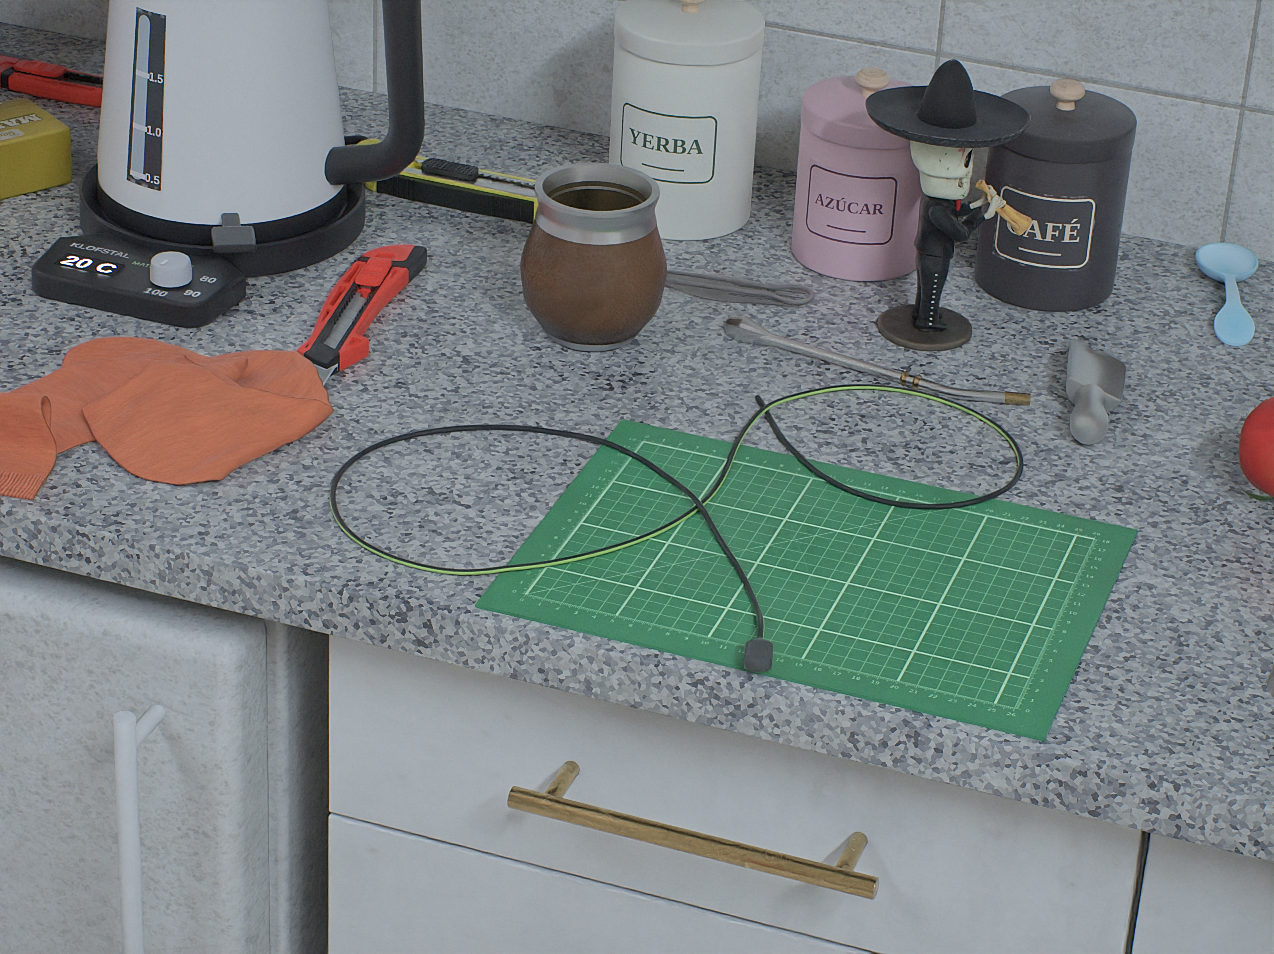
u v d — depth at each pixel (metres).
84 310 1.884
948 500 1.728
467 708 1.679
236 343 1.856
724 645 1.588
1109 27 1.994
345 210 1.986
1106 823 1.572
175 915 1.774
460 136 2.140
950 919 1.632
